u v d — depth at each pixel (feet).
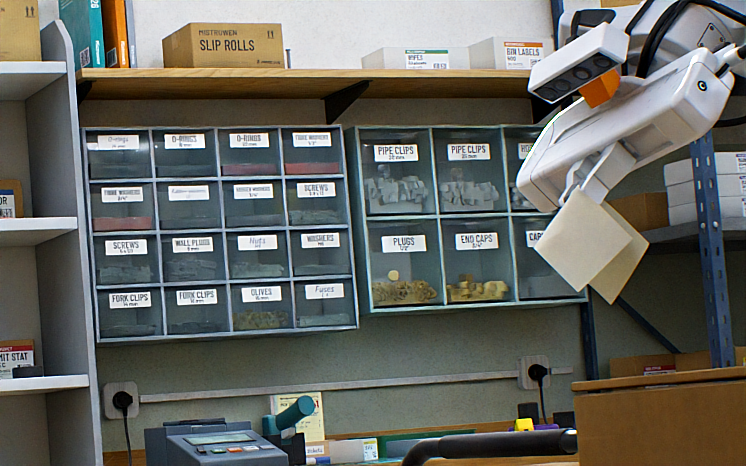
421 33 14.739
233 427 12.564
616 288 4.486
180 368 13.733
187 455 12.053
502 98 14.936
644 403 2.098
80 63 13.184
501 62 14.241
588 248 4.445
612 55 4.496
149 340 13.125
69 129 12.552
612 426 2.157
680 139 4.374
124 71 12.935
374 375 14.277
